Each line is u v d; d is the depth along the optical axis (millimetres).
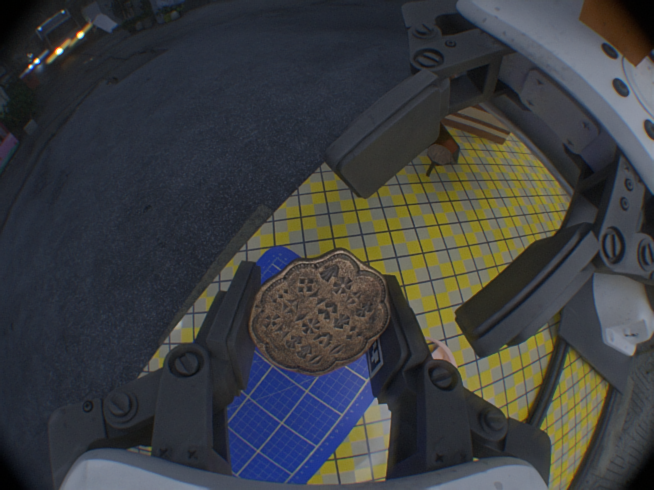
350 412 234
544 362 242
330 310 70
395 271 305
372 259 312
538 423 191
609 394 186
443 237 325
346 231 329
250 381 248
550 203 358
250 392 243
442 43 51
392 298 77
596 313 238
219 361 56
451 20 59
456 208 346
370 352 85
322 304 69
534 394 225
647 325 143
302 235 327
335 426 228
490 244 320
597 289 245
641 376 635
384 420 231
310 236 326
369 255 314
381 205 346
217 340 53
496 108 77
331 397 242
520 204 353
